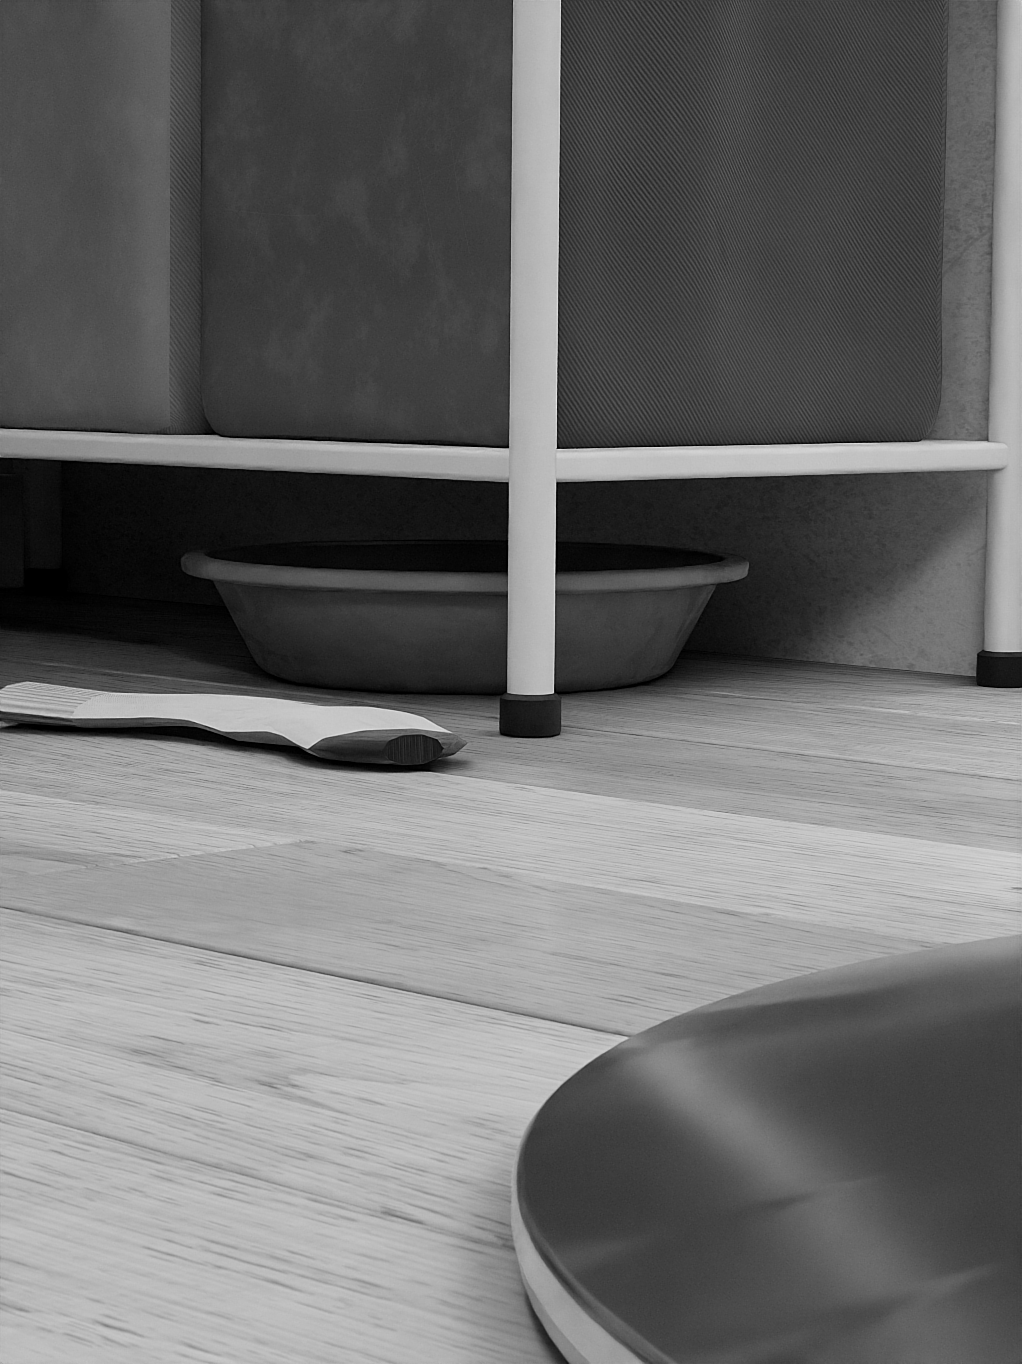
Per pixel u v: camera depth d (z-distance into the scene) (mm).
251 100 1475
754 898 946
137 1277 555
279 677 1541
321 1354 514
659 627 1512
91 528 2073
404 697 1480
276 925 894
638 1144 561
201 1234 583
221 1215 596
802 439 1482
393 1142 652
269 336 1475
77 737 1318
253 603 1510
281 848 1031
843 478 1649
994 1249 472
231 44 1480
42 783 1179
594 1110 595
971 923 908
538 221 1319
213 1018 771
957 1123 533
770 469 1426
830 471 1454
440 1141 654
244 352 1485
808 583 1669
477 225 1376
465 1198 610
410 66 1402
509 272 1367
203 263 1503
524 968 835
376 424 1431
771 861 1015
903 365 1520
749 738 1336
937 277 1533
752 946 869
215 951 861
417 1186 618
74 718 1322
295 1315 534
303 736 1243
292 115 1456
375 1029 760
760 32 1444
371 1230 586
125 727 1337
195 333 1535
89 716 1320
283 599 1491
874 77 1495
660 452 1380
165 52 1519
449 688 1485
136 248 1534
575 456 1346
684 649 1730
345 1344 519
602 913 918
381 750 1214
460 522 1842
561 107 1361
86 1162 633
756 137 1447
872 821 1108
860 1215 497
